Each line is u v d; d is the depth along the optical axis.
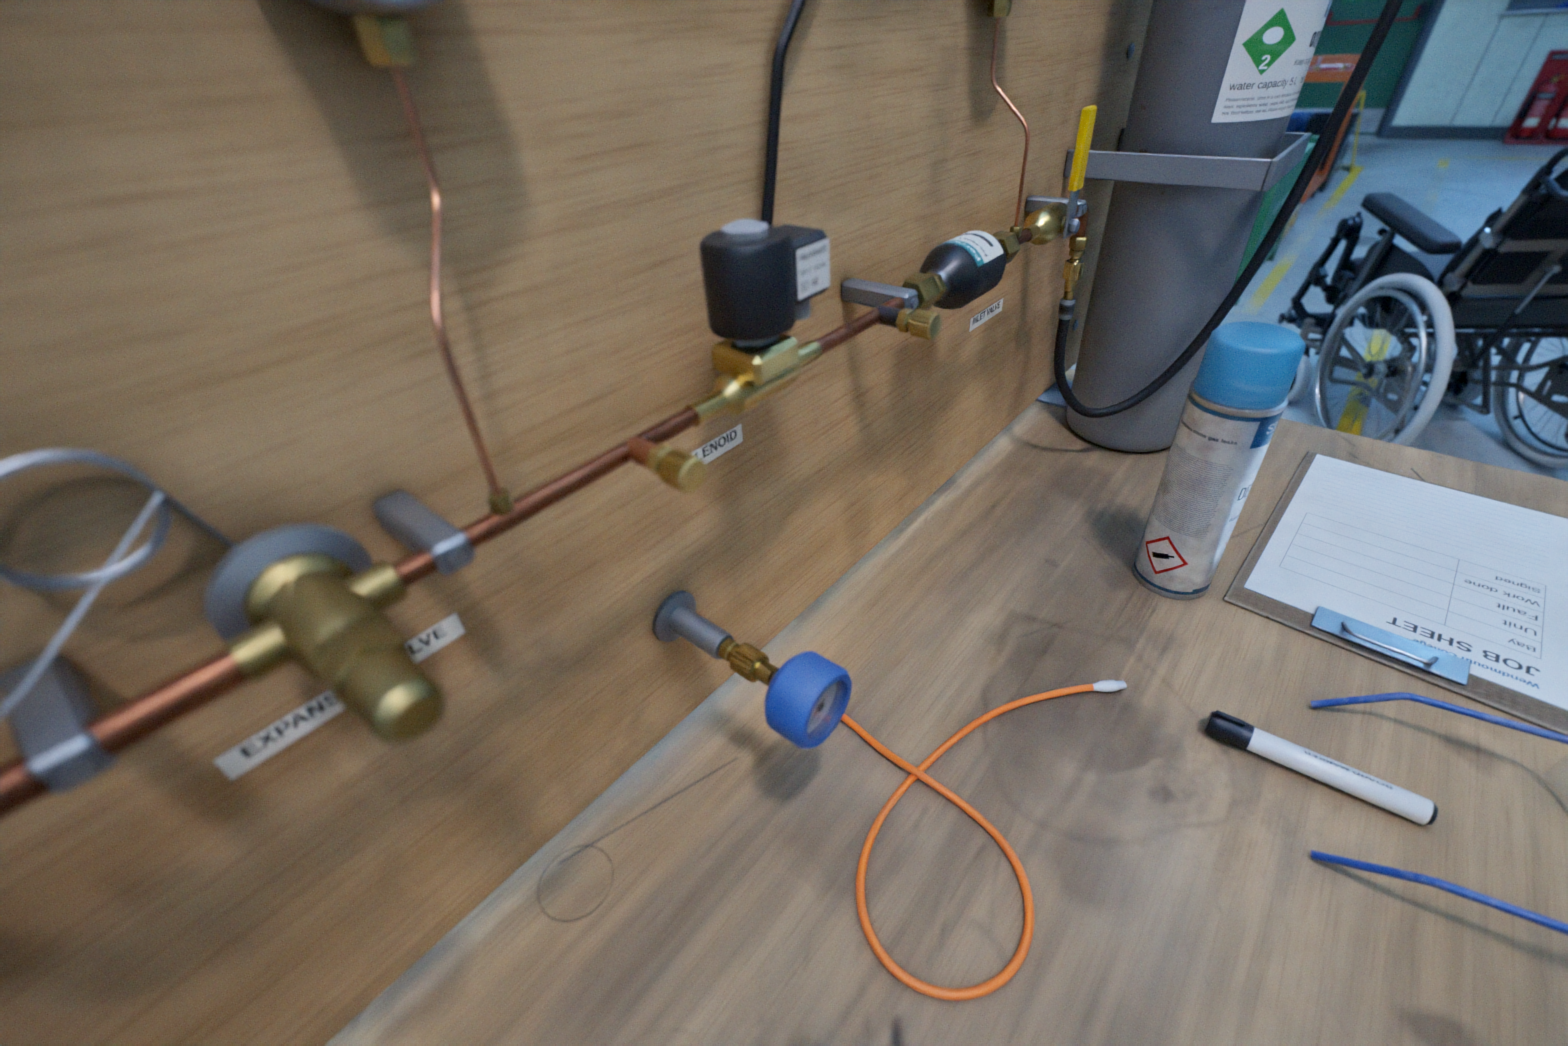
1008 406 0.804
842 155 0.419
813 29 0.365
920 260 0.534
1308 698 0.523
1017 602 0.625
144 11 0.182
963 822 0.458
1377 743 0.490
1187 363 0.745
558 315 0.307
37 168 0.177
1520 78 6.464
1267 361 0.483
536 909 0.426
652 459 0.291
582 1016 0.379
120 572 0.209
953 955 0.393
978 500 0.757
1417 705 0.514
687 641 0.470
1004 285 0.675
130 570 0.211
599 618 0.396
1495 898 0.405
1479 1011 0.362
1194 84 0.603
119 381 0.202
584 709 0.412
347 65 0.218
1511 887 0.410
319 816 0.301
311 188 0.221
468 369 0.283
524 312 0.294
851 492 0.578
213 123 0.199
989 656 0.574
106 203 0.188
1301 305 2.766
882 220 0.476
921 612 0.621
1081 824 0.452
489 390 0.294
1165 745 0.497
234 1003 0.301
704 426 0.408
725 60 0.328
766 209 0.377
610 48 0.282
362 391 0.254
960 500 0.758
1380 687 0.528
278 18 0.202
